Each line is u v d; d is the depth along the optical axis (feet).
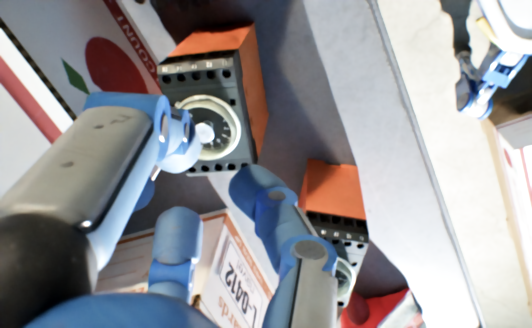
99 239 0.216
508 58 2.798
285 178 1.207
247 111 0.816
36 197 0.208
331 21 0.964
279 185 0.520
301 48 1.003
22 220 0.191
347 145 1.130
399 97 1.046
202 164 0.836
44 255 0.181
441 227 1.245
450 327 1.473
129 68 0.915
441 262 1.318
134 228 1.369
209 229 1.217
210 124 0.783
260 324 1.261
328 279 0.371
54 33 0.728
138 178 0.273
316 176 1.086
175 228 0.542
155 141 0.313
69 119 0.693
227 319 1.071
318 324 0.319
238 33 0.890
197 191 1.263
